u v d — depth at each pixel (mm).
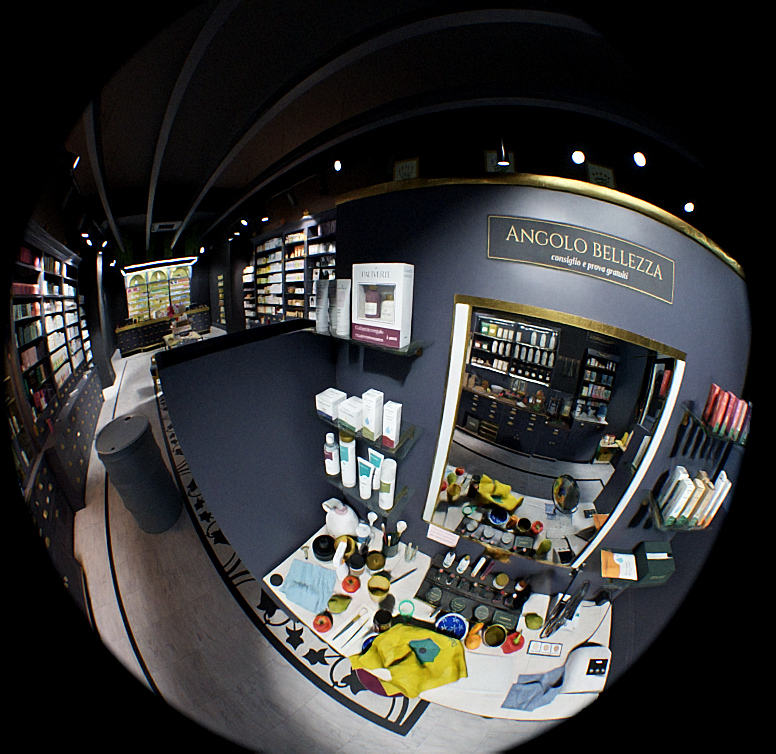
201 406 435
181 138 1964
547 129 1641
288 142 3402
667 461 218
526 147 1949
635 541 261
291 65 1373
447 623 477
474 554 639
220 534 1328
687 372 176
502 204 393
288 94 1296
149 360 4963
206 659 372
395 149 3029
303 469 772
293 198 3442
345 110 2604
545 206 339
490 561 605
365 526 830
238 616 769
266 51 991
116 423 1076
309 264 4391
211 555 1122
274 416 634
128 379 3598
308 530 841
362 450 825
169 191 3415
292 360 661
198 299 8985
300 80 1154
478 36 790
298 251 4429
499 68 1199
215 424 472
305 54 1228
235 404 518
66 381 1084
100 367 2782
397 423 547
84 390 1539
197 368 417
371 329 508
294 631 795
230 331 6574
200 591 812
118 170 1504
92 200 1446
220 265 7998
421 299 566
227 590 916
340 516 812
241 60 982
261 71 1319
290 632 781
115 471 804
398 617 528
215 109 1711
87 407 1541
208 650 440
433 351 580
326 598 580
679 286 166
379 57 1412
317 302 596
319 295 590
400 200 525
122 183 1973
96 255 2136
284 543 722
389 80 1872
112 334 5527
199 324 7787
